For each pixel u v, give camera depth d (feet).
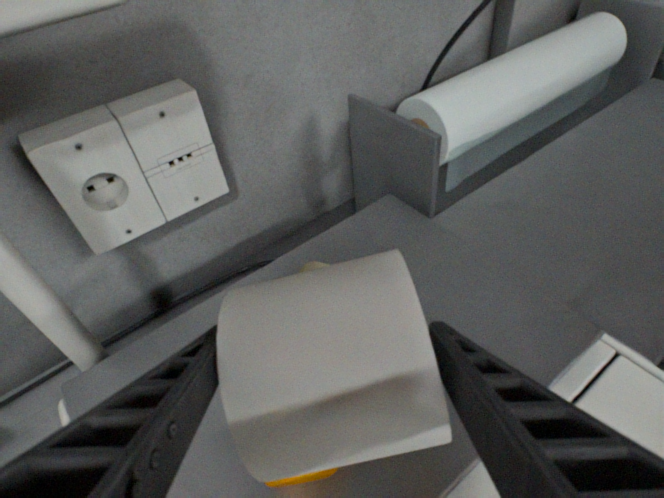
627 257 1.313
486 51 2.254
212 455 0.902
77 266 1.484
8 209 1.257
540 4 2.139
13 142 1.178
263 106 1.605
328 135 1.882
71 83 1.189
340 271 0.440
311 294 0.418
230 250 1.883
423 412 0.376
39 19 0.678
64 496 0.243
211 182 1.481
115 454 0.241
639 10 2.022
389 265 0.427
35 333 1.518
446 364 0.394
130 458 0.237
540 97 1.763
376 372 0.372
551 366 0.970
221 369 0.389
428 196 1.488
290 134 1.751
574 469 0.243
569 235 1.405
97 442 0.284
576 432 0.277
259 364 0.386
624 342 1.108
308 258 1.301
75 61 1.168
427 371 0.369
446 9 1.918
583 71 1.875
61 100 1.196
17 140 1.181
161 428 0.271
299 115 1.729
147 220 1.406
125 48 1.226
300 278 0.452
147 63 1.282
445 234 1.317
